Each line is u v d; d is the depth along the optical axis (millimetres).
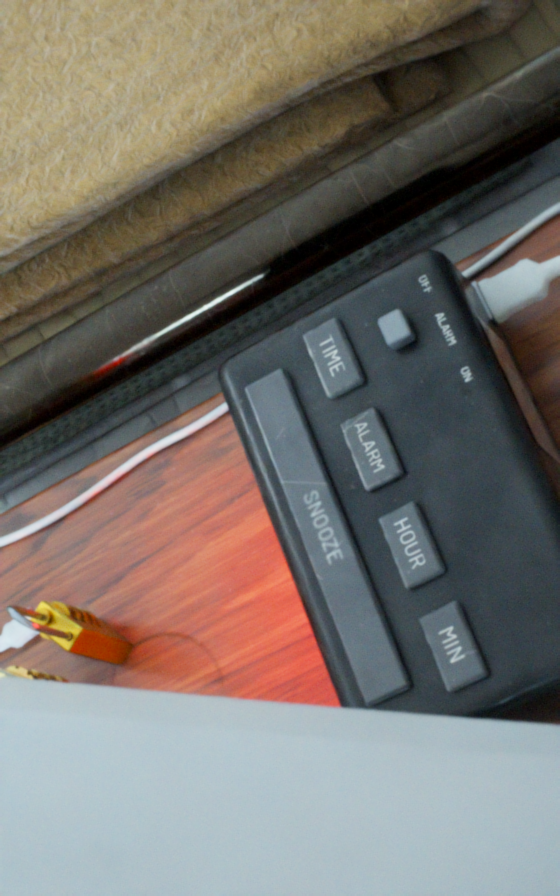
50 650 621
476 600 483
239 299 614
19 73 721
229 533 599
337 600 500
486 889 58
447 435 503
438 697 480
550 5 696
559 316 563
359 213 594
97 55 705
